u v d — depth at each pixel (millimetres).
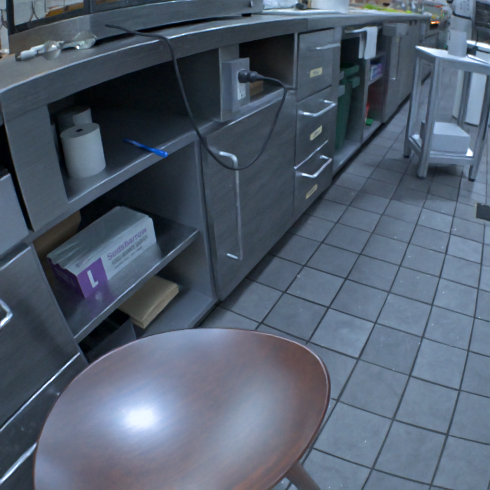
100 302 737
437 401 924
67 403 416
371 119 2399
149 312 989
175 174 914
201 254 1014
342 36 1448
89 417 422
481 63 1654
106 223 857
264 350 524
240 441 451
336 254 1475
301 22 1000
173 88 882
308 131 1331
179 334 535
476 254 1474
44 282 526
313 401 464
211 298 1095
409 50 2722
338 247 1513
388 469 765
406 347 1095
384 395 955
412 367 1032
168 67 857
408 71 2858
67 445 373
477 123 2874
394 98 2553
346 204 1783
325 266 1416
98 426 420
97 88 1006
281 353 515
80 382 445
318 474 764
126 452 410
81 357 630
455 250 1498
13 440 473
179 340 532
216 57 787
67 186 615
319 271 1392
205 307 1066
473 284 1322
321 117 1406
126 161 696
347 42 1829
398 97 2681
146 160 714
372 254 1476
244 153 993
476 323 1160
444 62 1658
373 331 1154
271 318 1201
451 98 3633
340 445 832
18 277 475
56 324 562
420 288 1312
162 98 913
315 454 811
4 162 448
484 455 757
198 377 512
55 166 502
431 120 1833
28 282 495
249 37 806
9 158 432
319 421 443
